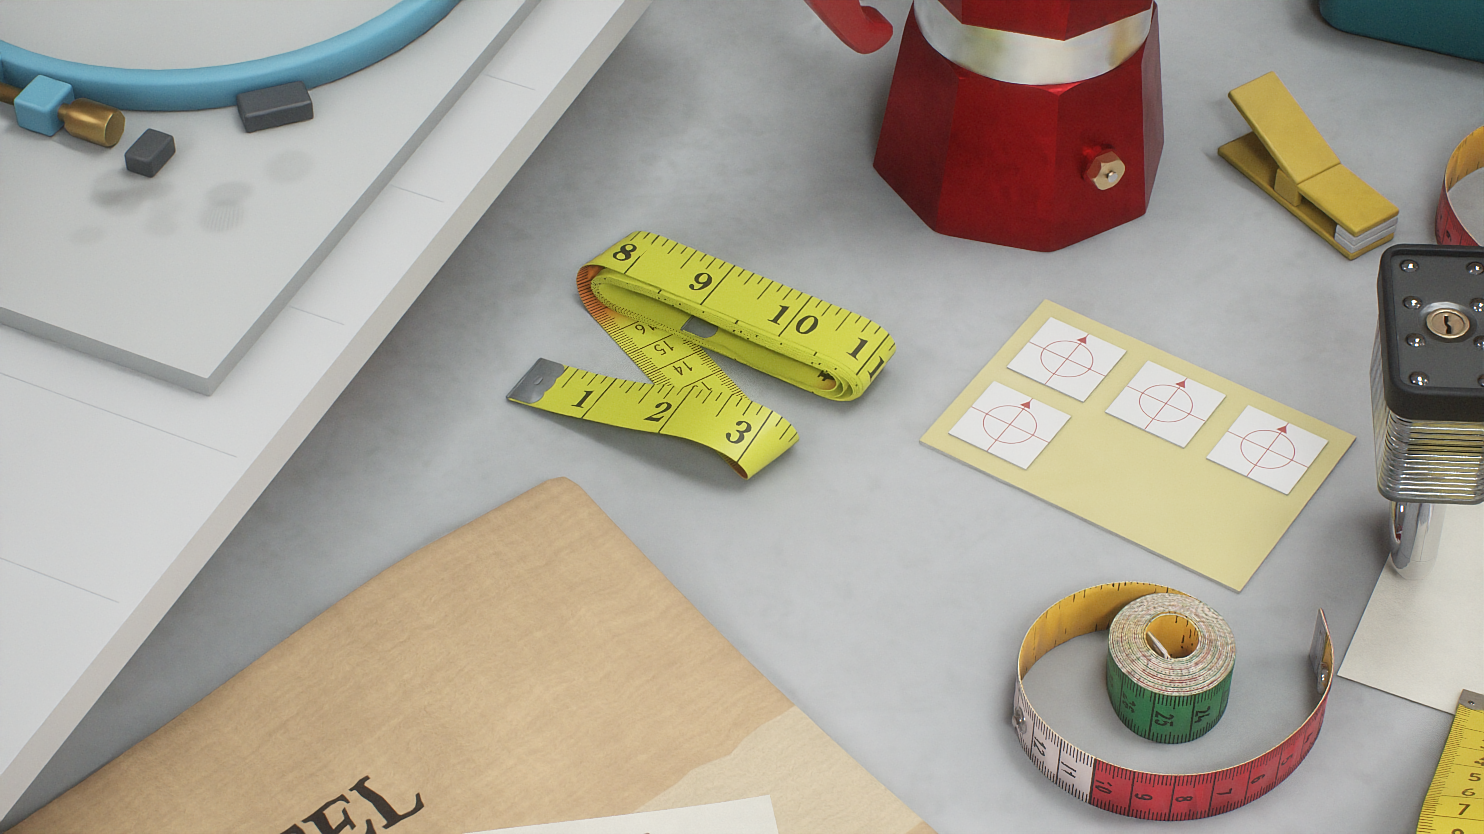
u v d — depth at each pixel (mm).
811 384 889
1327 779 798
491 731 790
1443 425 778
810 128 977
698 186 957
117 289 770
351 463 873
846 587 842
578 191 955
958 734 807
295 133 813
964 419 885
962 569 847
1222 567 847
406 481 868
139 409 750
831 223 946
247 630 829
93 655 695
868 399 893
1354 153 971
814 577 844
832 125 978
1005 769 799
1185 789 779
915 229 944
